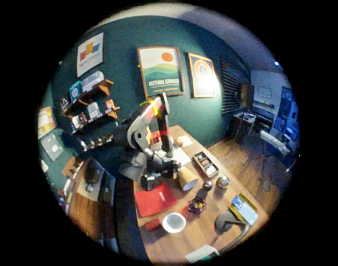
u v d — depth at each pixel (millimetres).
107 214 330
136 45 323
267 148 804
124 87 558
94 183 587
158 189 313
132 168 133
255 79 951
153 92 693
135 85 594
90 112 430
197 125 1163
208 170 360
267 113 987
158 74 604
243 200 122
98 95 463
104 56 244
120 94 578
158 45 396
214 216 132
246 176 702
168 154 489
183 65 619
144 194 286
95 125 556
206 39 374
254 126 1861
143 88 642
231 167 1029
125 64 424
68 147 362
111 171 996
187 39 383
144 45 353
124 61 398
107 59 292
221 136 1726
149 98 269
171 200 251
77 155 529
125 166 130
